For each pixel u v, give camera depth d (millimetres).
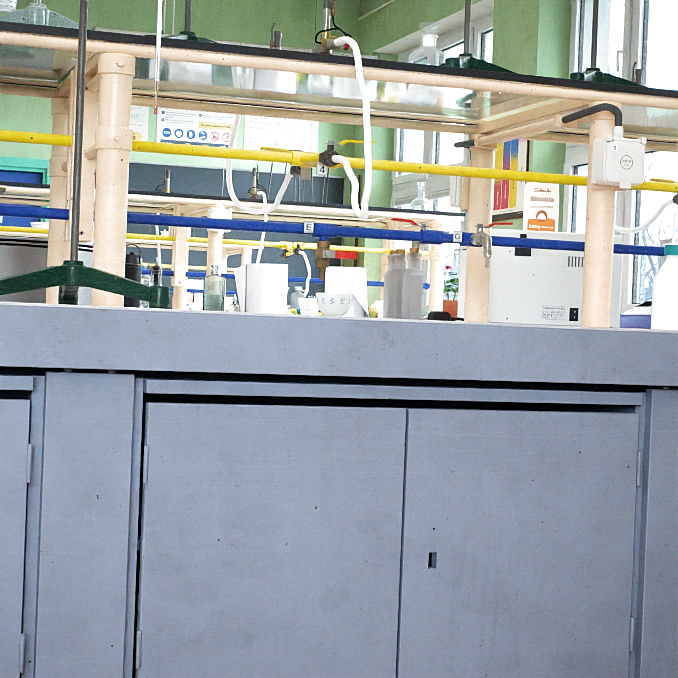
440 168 3107
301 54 2705
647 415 2260
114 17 11889
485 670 2171
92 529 1983
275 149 3183
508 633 2181
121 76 2587
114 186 2586
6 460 1945
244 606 2052
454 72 2802
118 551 1995
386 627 2120
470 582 2160
